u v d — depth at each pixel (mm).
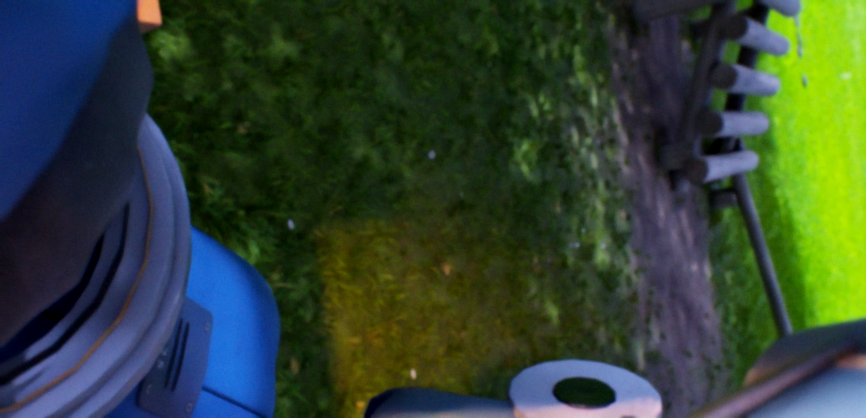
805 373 80
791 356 92
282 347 1757
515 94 2902
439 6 2546
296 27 1957
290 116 1891
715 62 4167
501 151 2746
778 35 4633
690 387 4052
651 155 4096
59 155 90
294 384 1770
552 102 3165
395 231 2168
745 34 3938
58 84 53
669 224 4171
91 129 93
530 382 145
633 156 3865
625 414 135
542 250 2893
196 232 266
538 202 2925
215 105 1702
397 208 2192
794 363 80
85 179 96
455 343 2329
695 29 5114
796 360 81
